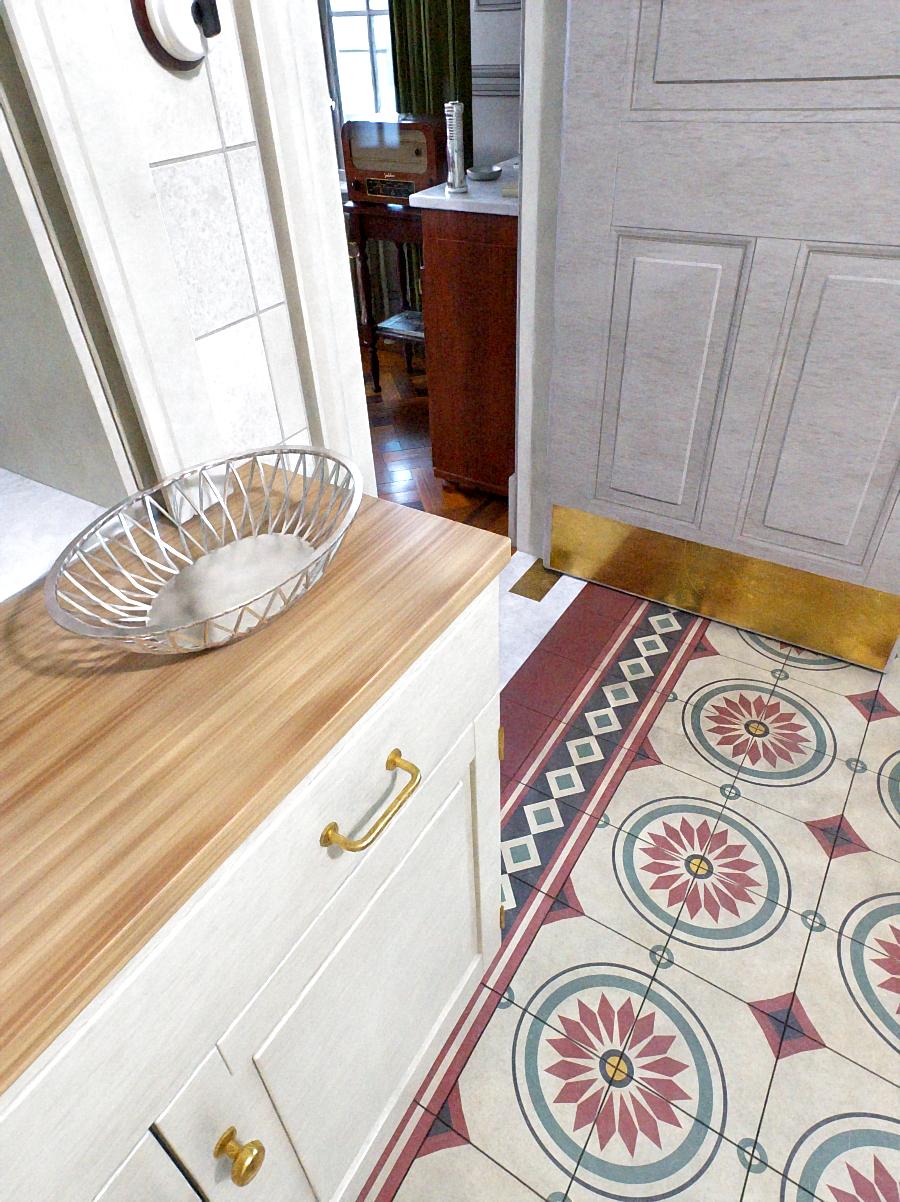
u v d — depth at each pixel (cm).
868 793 155.6
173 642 54.8
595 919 137.0
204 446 76.4
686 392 169.1
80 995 42.4
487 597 75.2
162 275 66.8
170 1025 52.0
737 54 132.7
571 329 175.4
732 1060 118.7
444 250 207.2
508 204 190.0
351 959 75.4
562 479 199.6
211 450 77.3
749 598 188.6
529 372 193.3
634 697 179.2
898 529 160.6
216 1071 59.6
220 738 54.6
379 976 83.0
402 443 288.9
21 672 61.2
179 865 46.7
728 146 140.2
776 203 140.9
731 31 131.6
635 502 192.2
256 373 84.8
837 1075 116.8
